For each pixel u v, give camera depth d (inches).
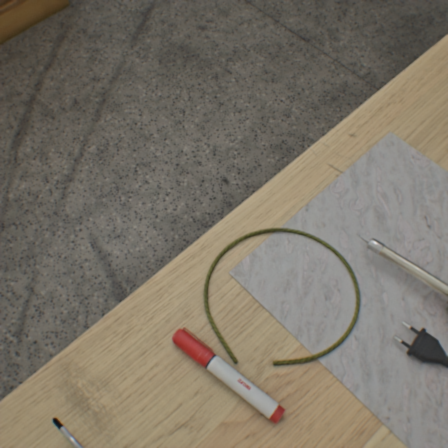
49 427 20.63
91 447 20.22
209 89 75.64
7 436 20.52
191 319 22.63
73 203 66.77
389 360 21.44
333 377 21.22
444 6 82.70
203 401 20.93
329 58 77.92
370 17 82.01
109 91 76.09
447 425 20.15
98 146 71.17
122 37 81.60
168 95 75.33
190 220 64.97
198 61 78.49
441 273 23.25
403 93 28.57
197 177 68.12
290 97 74.38
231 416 20.61
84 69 78.45
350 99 73.84
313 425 20.35
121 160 69.88
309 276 23.39
